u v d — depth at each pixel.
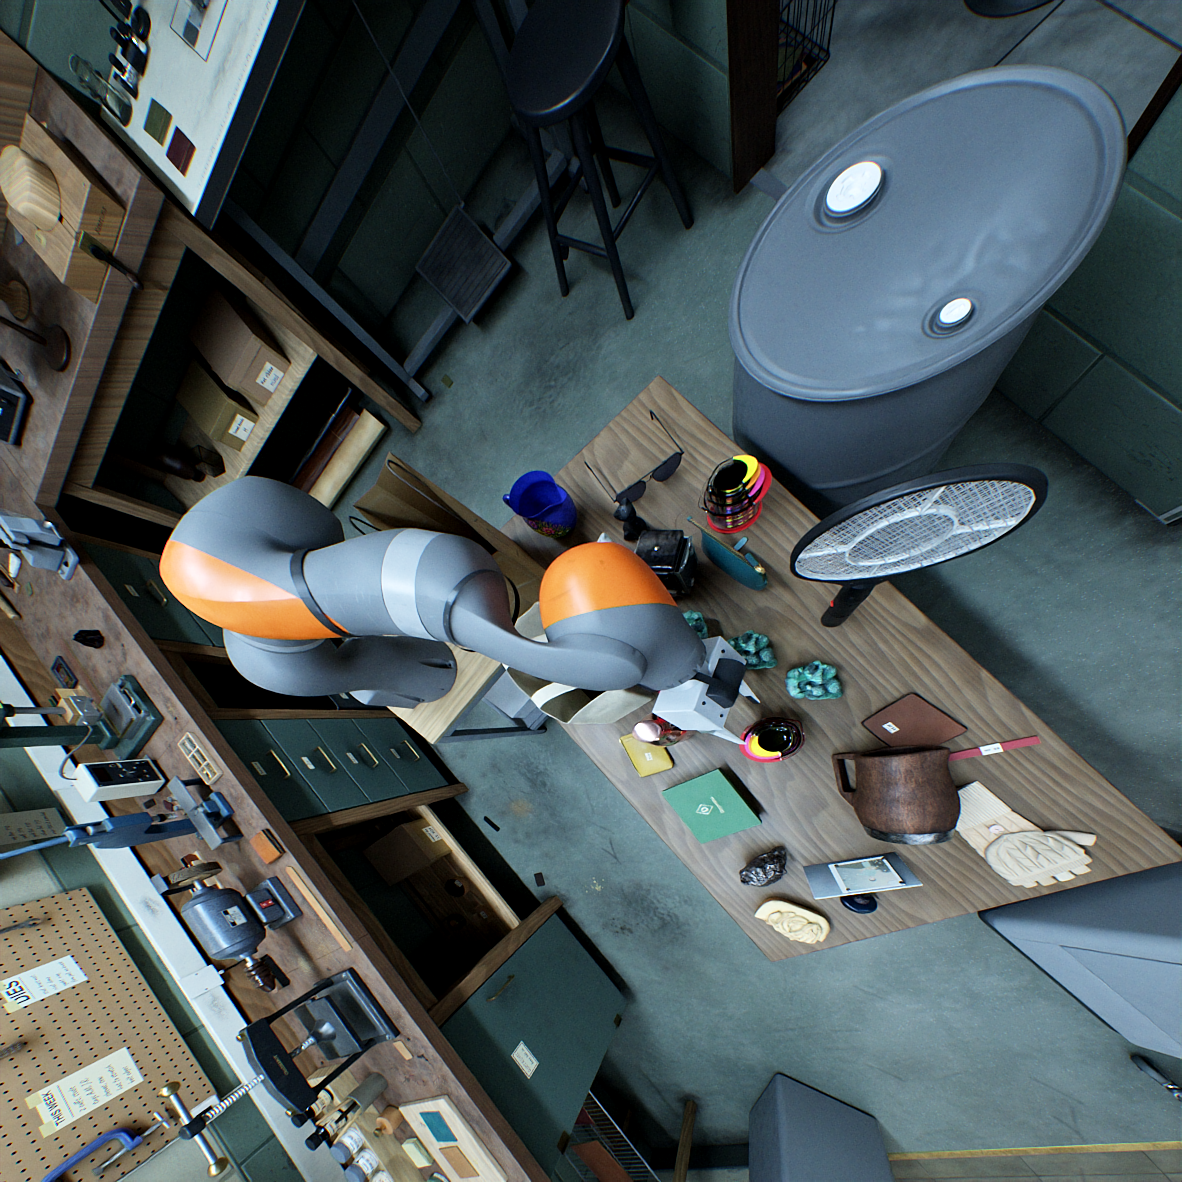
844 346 0.626
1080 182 0.514
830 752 0.703
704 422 0.688
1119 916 0.617
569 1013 1.476
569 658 0.367
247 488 0.395
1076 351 0.886
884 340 0.608
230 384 1.392
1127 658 1.071
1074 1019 1.246
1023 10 0.949
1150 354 0.803
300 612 0.397
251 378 1.404
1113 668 1.084
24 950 1.049
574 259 1.399
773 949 0.800
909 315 0.593
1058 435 1.040
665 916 1.701
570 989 1.556
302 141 1.237
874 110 1.070
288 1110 0.913
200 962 1.259
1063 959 0.683
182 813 1.329
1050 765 0.599
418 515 0.675
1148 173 0.651
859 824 0.706
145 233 0.983
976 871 0.655
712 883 0.823
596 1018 1.548
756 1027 1.636
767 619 0.704
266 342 1.359
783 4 1.099
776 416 0.739
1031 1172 1.361
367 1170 1.125
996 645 1.164
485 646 0.396
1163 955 0.556
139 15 0.943
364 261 1.525
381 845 1.726
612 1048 1.924
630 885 1.738
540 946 1.599
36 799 1.277
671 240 1.285
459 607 0.373
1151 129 0.620
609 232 1.152
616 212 1.328
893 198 0.579
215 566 0.375
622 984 1.840
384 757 1.713
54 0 0.927
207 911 1.037
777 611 0.696
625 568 0.352
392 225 1.476
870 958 1.433
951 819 0.562
